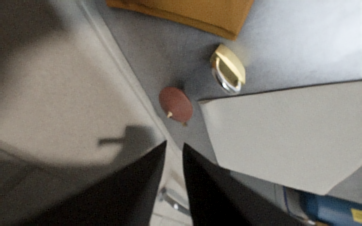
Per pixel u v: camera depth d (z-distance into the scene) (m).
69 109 0.160
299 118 0.128
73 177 0.166
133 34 0.175
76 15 0.159
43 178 0.135
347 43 0.074
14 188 0.113
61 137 0.152
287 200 0.950
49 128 0.141
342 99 0.094
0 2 0.097
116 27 0.182
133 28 0.167
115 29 0.186
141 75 0.239
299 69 0.101
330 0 0.066
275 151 0.185
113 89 0.218
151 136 0.318
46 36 0.133
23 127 0.120
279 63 0.106
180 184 0.489
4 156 0.107
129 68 0.248
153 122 0.324
